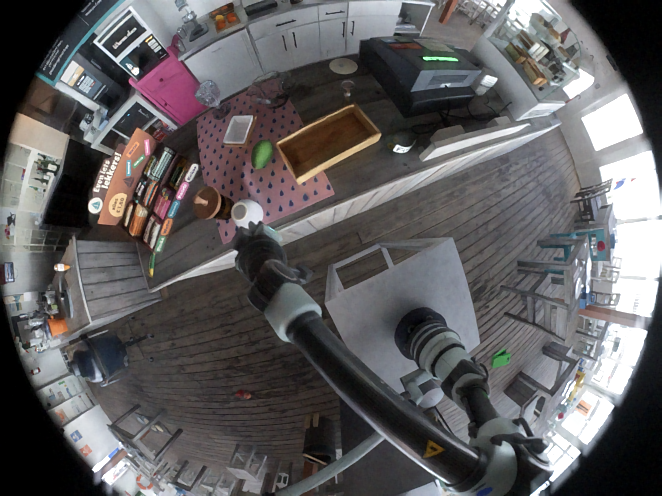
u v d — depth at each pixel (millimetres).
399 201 1555
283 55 1195
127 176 423
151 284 553
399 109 567
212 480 1269
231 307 1520
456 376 229
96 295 691
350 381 102
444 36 1710
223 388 1464
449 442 54
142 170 481
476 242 1522
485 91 539
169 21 572
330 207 560
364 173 564
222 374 1477
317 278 1528
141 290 1193
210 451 1367
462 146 536
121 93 672
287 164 514
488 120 522
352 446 633
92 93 434
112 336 1020
